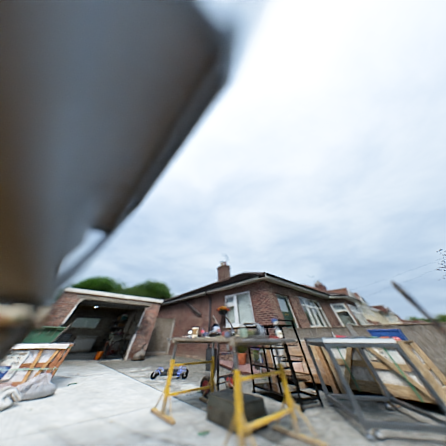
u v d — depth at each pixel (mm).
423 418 1509
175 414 1561
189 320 7417
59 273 248
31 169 105
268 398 1990
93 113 65
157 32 259
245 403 1360
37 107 77
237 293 6250
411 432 1282
